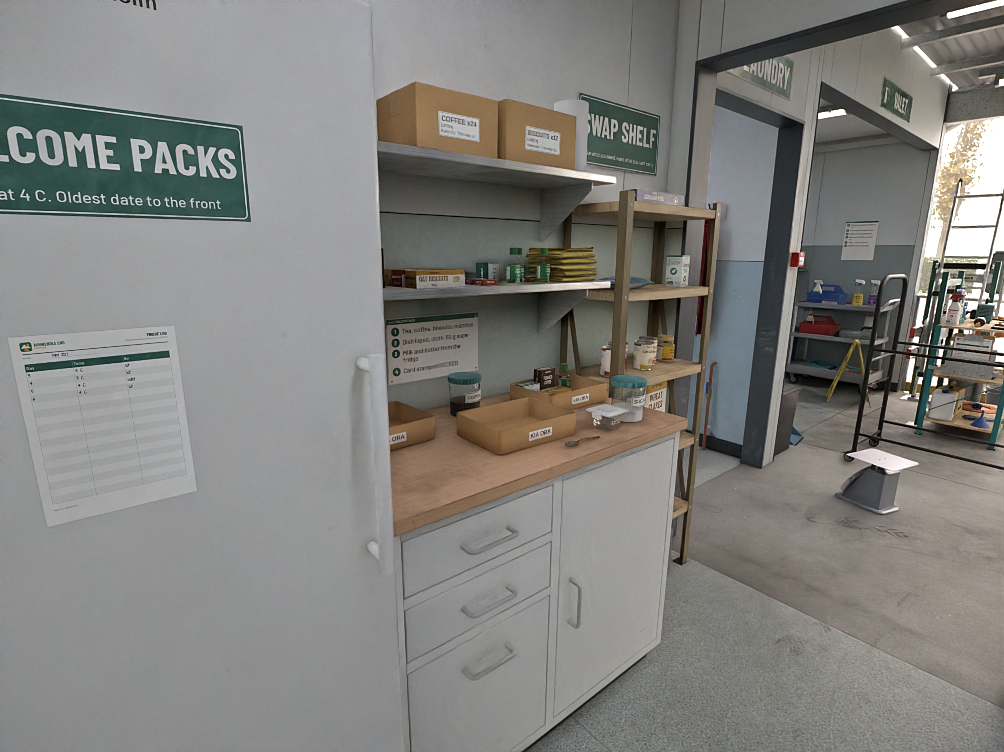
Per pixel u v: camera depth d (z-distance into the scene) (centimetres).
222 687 71.6
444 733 117.7
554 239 188.9
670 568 234.9
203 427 64.4
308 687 80.3
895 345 365.1
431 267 158.4
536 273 162.0
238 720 74.0
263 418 68.8
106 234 54.9
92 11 50.9
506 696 129.5
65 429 55.6
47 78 49.8
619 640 159.6
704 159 219.5
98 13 51.2
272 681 76.3
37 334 52.8
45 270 52.3
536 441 134.5
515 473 118.2
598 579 146.2
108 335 56.6
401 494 107.6
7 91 48.2
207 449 65.1
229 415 66.1
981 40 382.1
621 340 178.6
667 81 213.7
